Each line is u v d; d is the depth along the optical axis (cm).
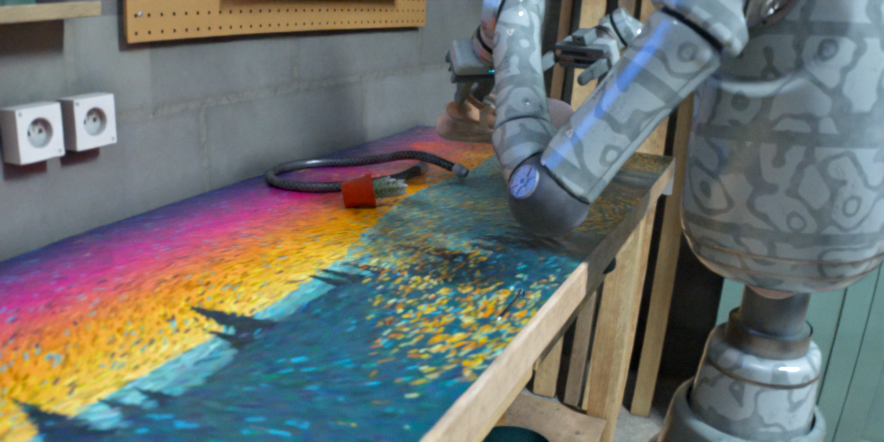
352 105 152.8
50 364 58.4
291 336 66.7
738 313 99.0
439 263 86.9
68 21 85.5
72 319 67.5
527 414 173.1
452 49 98.6
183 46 105.6
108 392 54.9
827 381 174.7
